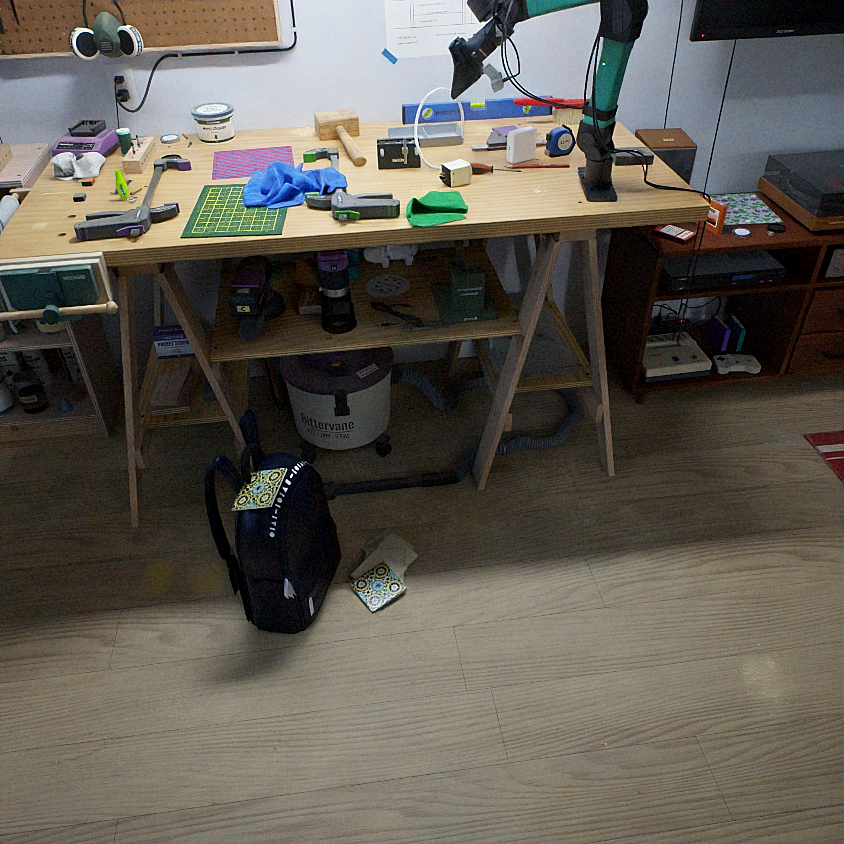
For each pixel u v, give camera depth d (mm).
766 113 2416
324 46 2126
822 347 2484
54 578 2035
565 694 1739
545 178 1893
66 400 2492
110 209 1794
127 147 2055
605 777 1588
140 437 2046
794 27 2182
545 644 1844
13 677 1801
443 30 2139
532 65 2231
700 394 2617
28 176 2007
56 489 2307
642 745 1641
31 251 1626
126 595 1986
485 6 1752
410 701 1733
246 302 1858
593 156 1772
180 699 1748
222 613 1935
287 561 1739
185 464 2385
